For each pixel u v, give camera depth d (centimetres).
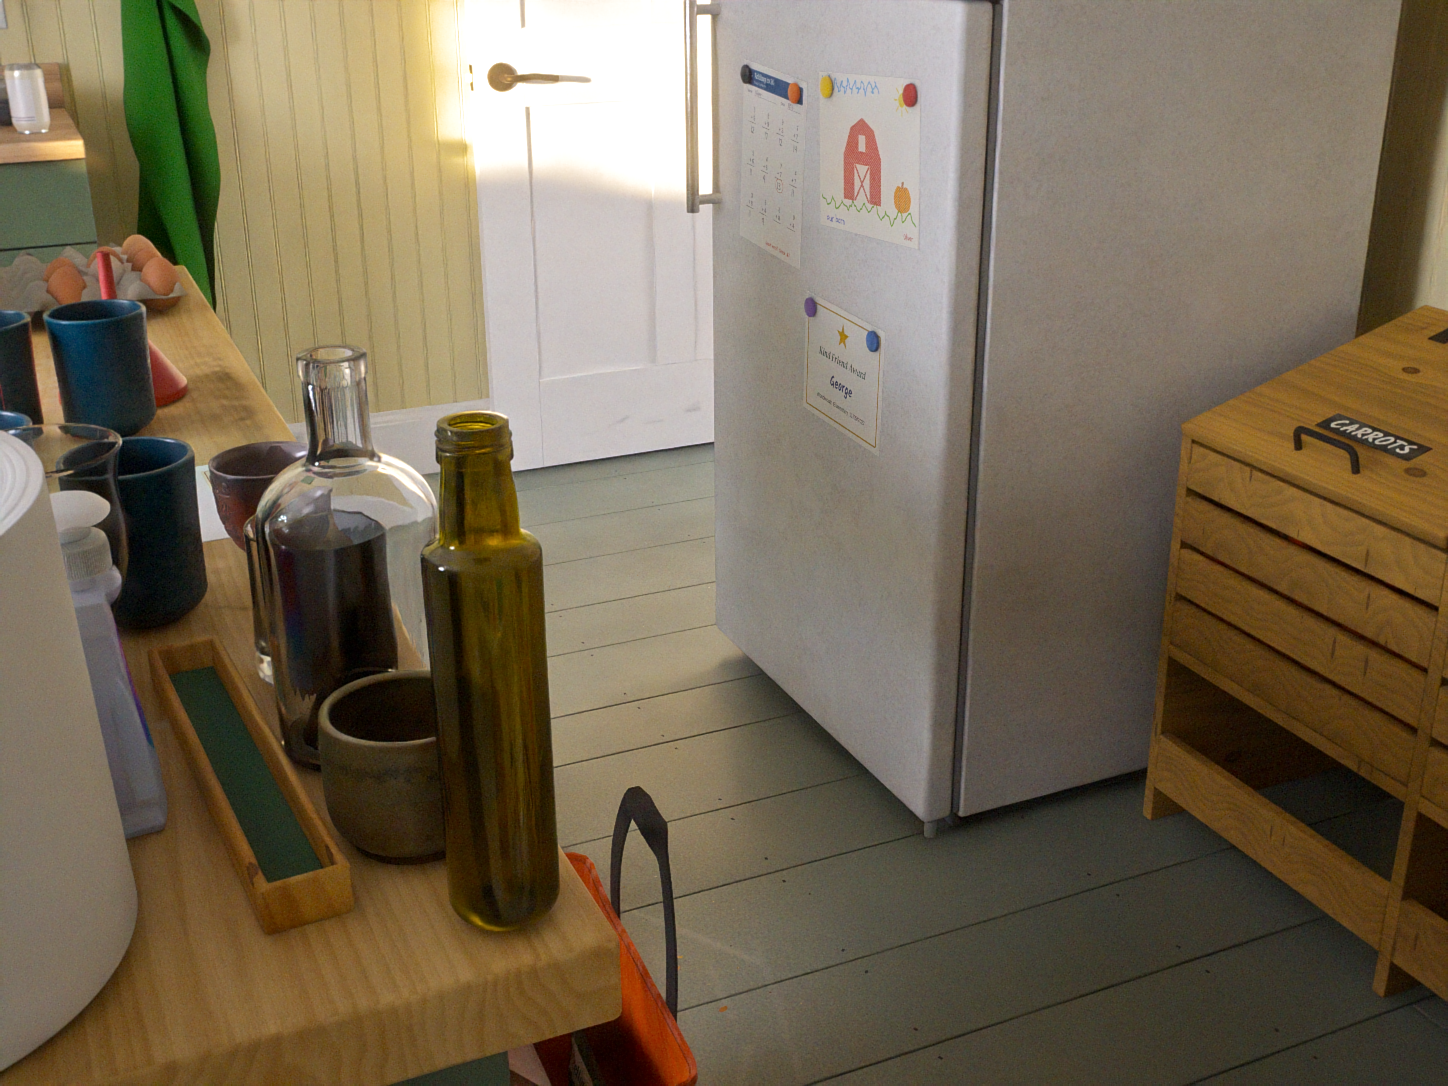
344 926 69.9
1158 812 244.6
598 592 325.6
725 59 256.5
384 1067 66.3
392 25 355.5
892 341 221.8
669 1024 149.1
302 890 69.3
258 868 69.9
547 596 323.9
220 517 106.4
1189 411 230.5
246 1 341.4
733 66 254.2
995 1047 196.8
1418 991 206.1
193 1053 62.5
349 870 70.2
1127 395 224.8
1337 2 216.9
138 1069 61.7
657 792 253.2
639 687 286.6
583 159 372.1
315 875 69.5
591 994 69.5
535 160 367.5
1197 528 223.6
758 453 269.2
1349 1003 204.0
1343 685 202.4
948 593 223.4
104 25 331.6
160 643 96.5
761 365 262.5
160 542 95.3
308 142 356.5
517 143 363.4
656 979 209.5
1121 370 222.8
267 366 369.5
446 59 362.9
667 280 390.2
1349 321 237.7
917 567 225.5
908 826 243.5
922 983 208.4
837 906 224.4
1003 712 235.2
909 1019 201.8
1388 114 244.9
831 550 249.7
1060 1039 198.1
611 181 376.8
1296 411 215.1
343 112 357.5
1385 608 193.9
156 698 89.9
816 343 242.9
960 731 233.5
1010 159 203.8
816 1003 204.8
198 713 86.5
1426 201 240.8
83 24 330.0
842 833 241.8
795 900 225.8
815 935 218.2
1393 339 225.6
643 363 396.1
